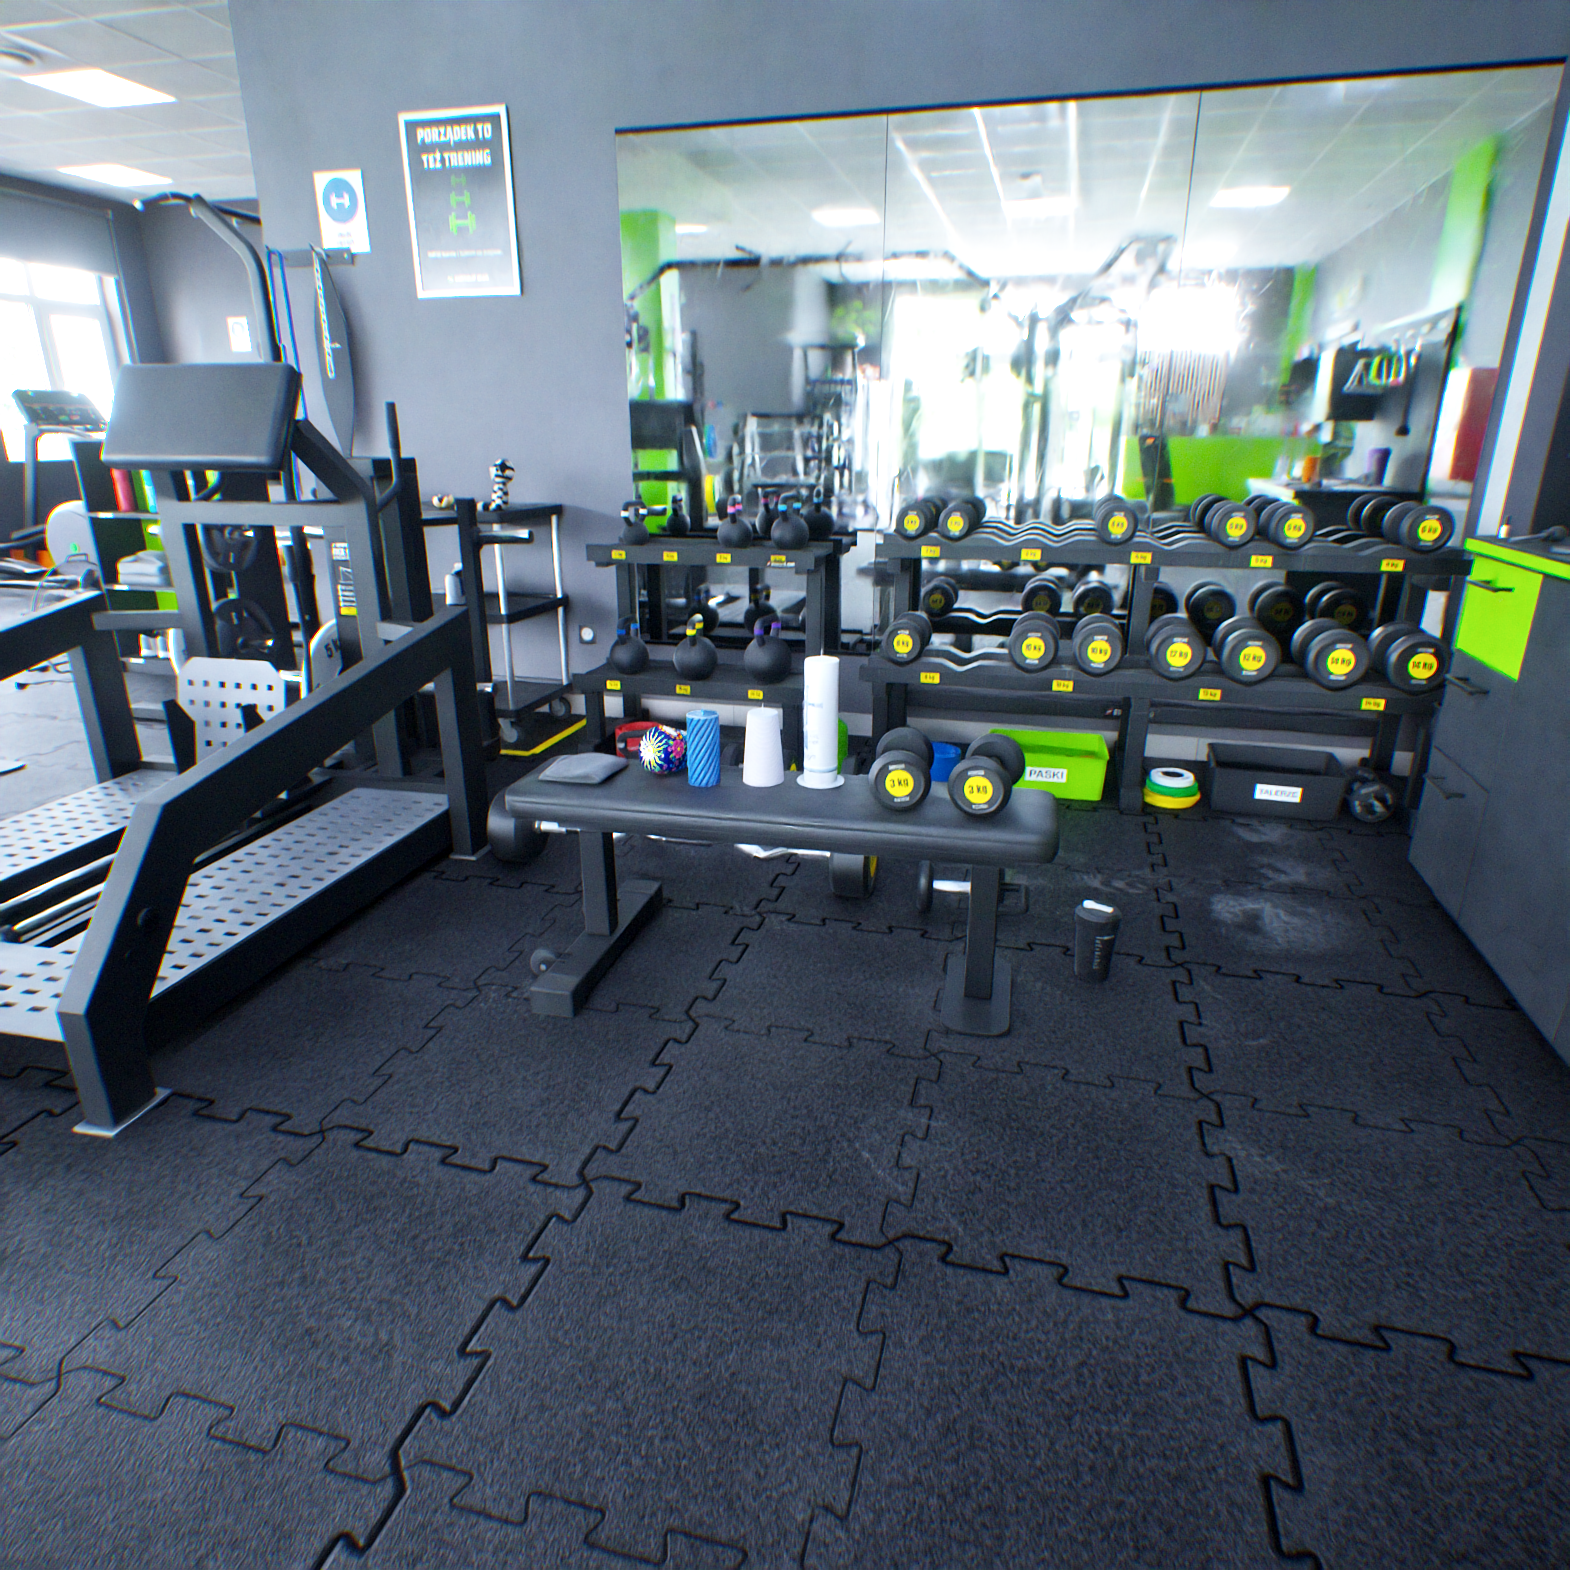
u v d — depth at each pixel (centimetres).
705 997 217.7
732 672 378.2
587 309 380.6
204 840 190.4
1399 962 232.5
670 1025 207.4
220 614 428.3
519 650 434.3
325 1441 121.9
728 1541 111.0
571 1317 139.0
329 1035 203.8
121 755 310.0
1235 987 221.9
